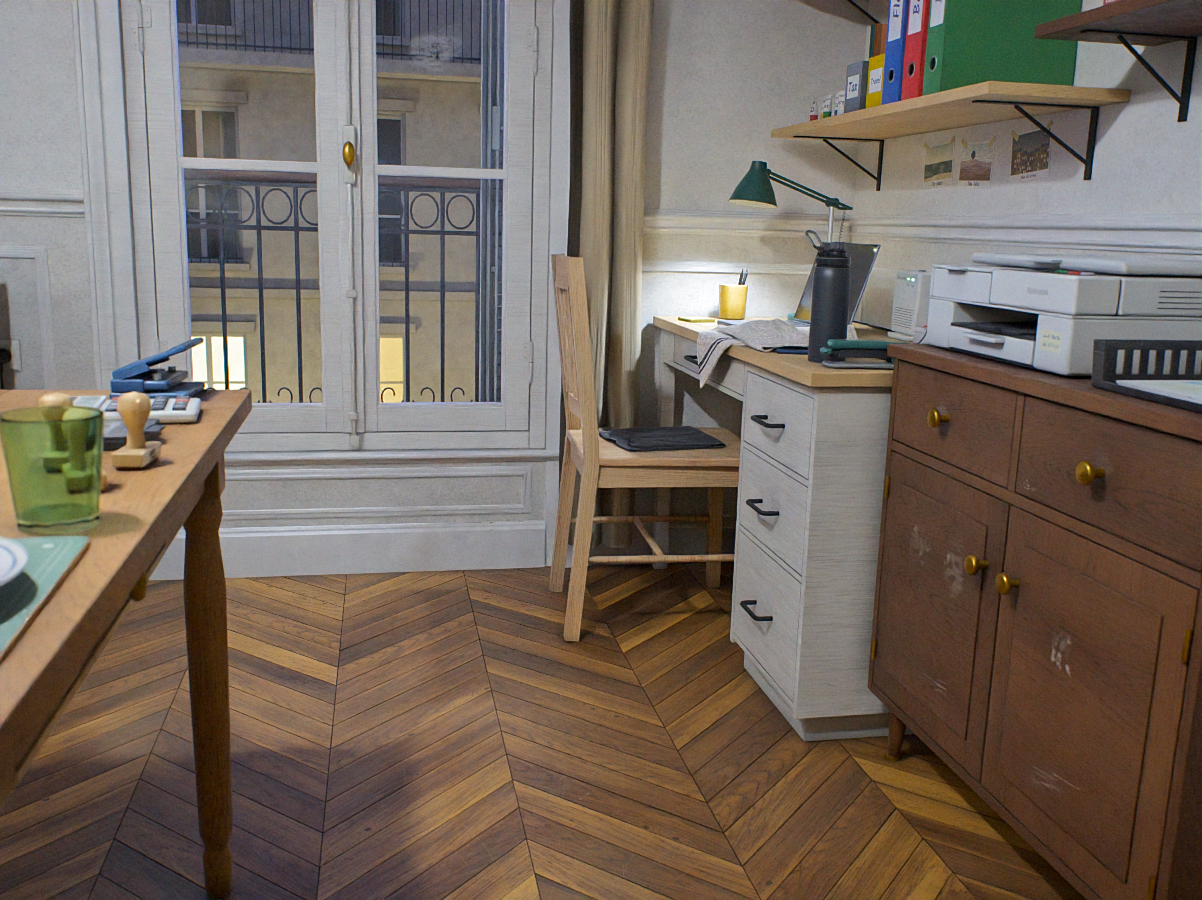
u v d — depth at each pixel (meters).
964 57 2.139
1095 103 2.069
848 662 2.138
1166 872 1.316
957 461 1.783
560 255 2.705
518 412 3.174
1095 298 1.546
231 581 3.031
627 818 1.880
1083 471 1.413
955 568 1.787
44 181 2.782
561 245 3.064
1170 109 1.925
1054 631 1.525
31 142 2.758
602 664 2.534
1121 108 2.052
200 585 1.522
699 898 1.662
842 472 2.054
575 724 2.227
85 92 2.742
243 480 3.029
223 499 3.029
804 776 2.042
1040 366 1.620
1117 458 1.394
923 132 2.767
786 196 3.168
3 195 2.750
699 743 2.161
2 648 0.615
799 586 2.113
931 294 1.938
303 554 3.088
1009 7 2.135
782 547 2.200
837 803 1.949
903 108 2.288
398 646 2.605
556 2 2.931
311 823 1.835
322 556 3.100
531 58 2.983
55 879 1.662
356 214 2.961
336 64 2.876
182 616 2.758
